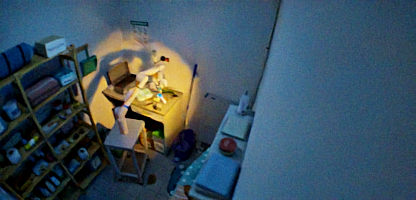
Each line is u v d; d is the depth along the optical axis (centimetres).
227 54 200.5
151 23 209.7
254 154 59.6
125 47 244.1
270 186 25.8
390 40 6.4
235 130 115.0
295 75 32.4
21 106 108.9
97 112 236.9
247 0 159.6
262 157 42.5
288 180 19.2
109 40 216.8
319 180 12.0
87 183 197.8
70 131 177.6
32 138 115.8
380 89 7.2
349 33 12.1
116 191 208.4
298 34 37.2
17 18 88.7
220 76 219.0
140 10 203.8
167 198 213.9
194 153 279.6
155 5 194.2
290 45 46.2
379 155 6.2
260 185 33.0
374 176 6.0
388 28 6.5
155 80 219.9
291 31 49.1
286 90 38.0
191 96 251.0
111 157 189.4
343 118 11.3
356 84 10.2
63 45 122.4
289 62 42.4
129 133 192.5
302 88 25.5
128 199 203.0
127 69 257.9
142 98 227.6
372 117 7.6
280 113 37.8
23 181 111.9
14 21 87.0
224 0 167.4
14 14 84.3
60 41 117.9
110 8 194.7
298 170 17.3
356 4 10.7
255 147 63.5
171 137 262.2
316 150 14.6
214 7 175.2
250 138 99.9
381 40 7.3
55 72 144.8
